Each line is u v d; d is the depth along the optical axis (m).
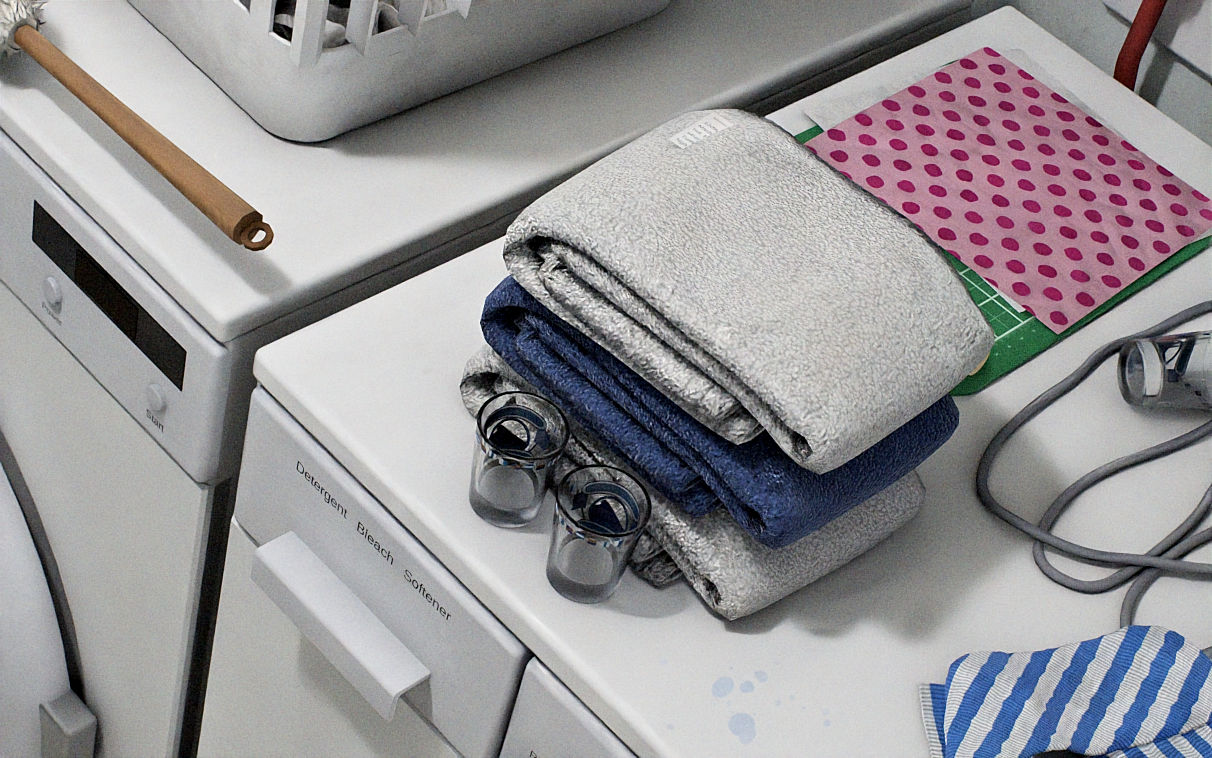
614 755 1.112
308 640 1.300
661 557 1.161
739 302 1.104
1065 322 1.377
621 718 1.099
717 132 1.193
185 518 1.354
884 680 1.144
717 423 1.097
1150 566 1.234
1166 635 1.194
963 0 1.647
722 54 1.517
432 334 1.260
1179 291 1.432
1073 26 1.683
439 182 1.357
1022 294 1.387
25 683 1.531
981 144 1.493
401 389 1.223
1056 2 1.686
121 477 1.396
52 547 1.506
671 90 1.475
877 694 1.137
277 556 1.244
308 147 1.355
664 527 1.138
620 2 1.481
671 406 1.119
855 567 1.198
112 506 1.419
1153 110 1.577
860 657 1.152
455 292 1.289
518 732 1.167
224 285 1.253
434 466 1.187
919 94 1.521
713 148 1.177
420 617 1.195
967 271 1.396
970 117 1.514
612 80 1.469
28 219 1.351
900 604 1.185
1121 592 1.226
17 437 1.483
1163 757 1.140
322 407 1.202
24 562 1.503
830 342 1.098
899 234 1.171
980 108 1.524
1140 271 1.429
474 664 1.173
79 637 1.527
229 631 1.366
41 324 1.398
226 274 1.260
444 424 1.211
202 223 1.286
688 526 1.137
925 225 1.417
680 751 1.085
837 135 1.467
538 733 1.153
